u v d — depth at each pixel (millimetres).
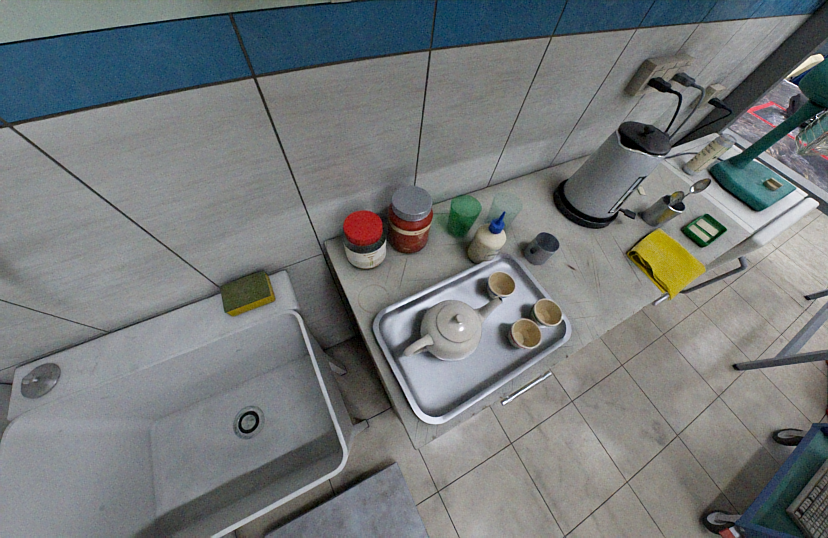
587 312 566
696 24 553
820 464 1039
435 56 375
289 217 507
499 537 1000
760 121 1156
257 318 564
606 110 683
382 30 319
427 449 1137
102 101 255
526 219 686
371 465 1095
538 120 596
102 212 341
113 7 211
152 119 287
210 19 245
